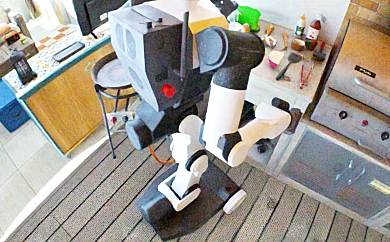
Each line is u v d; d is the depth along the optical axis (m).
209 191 1.542
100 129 2.117
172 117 0.804
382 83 0.922
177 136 1.057
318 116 1.191
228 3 1.090
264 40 1.393
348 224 1.485
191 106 0.895
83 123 1.862
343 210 1.518
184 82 0.649
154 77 0.585
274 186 1.734
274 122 0.729
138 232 1.504
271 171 1.750
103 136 2.062
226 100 0.549
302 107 1.195
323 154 1.314
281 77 1.204
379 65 0.915
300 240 1.443
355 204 1.396
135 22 0.529
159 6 0.623
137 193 1.704
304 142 1.352
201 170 1.203
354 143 1.126
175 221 1.403
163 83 0.622
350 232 1.442
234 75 0.524
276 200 1.656
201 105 1.938
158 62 0.577
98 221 1.543
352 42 0.971
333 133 1.174
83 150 1.956
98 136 2.062
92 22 1.597
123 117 1.260
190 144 1.046
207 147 0.675
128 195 1.692
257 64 0.556
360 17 1.207
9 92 2.041
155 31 0.499
